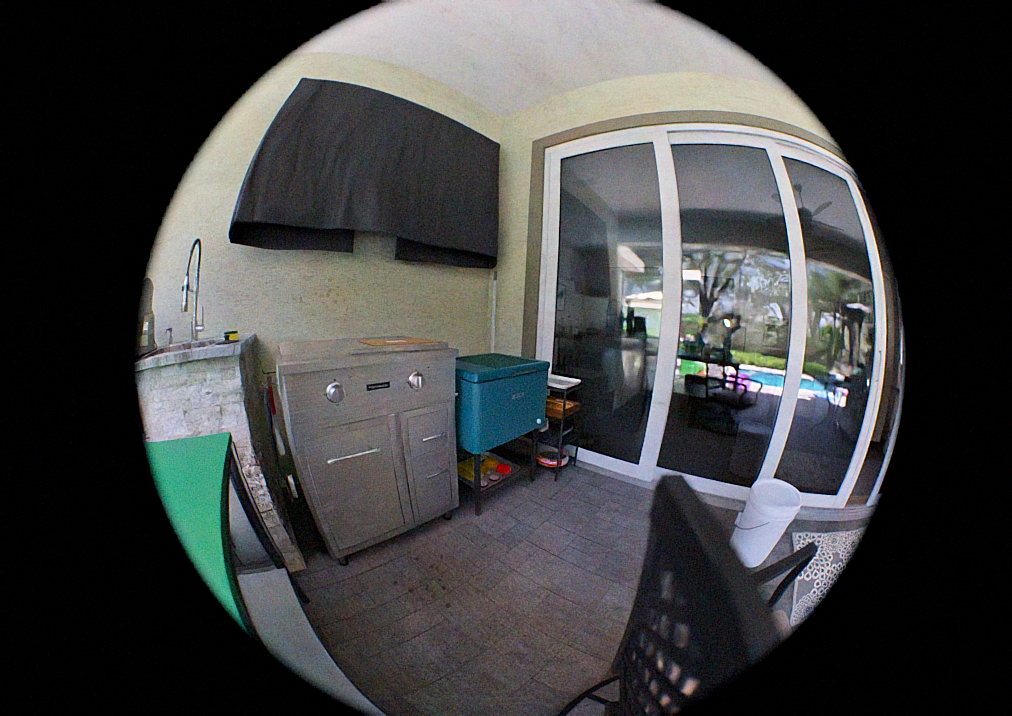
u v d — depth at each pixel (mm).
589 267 7325
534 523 1247
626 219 4436
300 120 643
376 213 1183
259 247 810
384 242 1499
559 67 1205
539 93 1582
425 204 1455
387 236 1505
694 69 769
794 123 442
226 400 480
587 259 7330
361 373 798
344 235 1196
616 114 1345
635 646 213
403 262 1637
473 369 1191
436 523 1181
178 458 187
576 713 224
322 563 723
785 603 317
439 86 1377
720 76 675
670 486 199
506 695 327
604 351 2318
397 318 1680
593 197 3727
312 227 970
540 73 1304
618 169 2748
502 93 1596
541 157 1781
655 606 189
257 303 948
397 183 1249
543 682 386
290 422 612
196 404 375
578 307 7317
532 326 2013
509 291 2146
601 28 655
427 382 1012
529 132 1832
